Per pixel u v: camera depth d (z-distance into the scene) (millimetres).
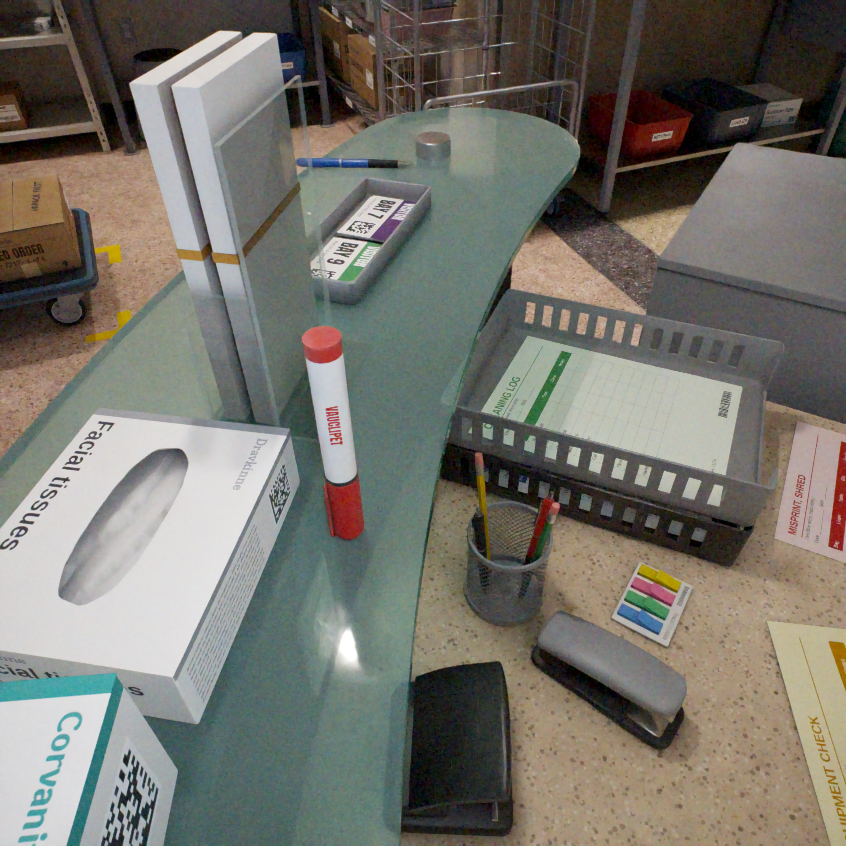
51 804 206
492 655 660
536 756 590
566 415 813
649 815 556
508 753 521
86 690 232
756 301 920
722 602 700
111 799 228
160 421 393
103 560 336
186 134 327
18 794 209
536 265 2716
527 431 719
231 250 366
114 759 232
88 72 3808
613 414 813
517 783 574
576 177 3343
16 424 2055
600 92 3281
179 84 314
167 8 3782
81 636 292
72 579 330
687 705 621
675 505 706
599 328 2384
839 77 3689
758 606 696
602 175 3355
